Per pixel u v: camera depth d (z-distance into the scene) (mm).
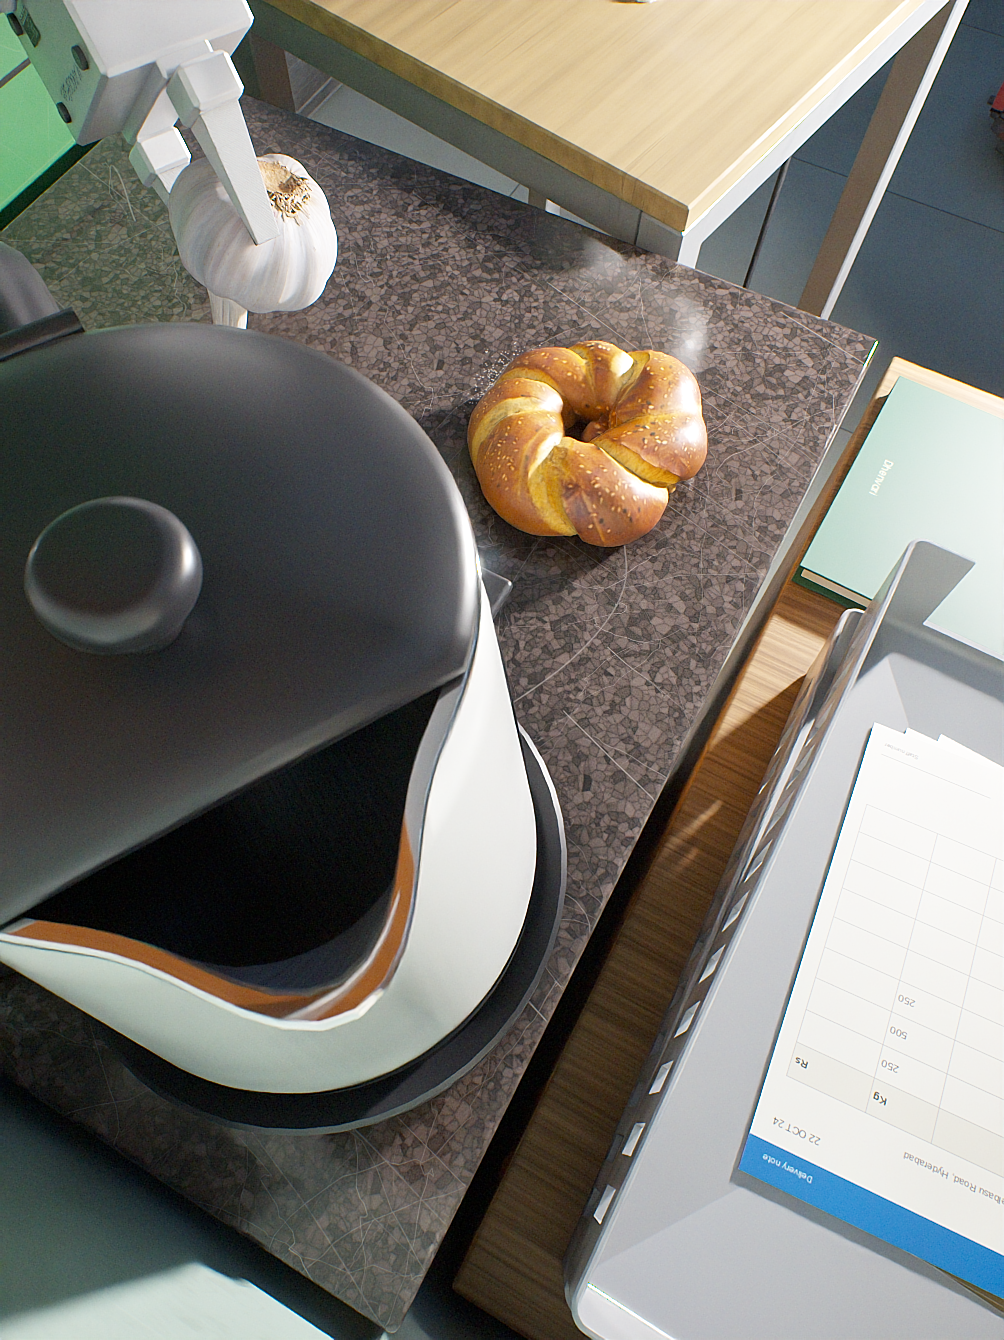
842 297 1686
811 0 550
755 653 542
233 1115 299
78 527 131
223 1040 203
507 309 476
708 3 547
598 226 523
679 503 427
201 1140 315
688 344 468
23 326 179
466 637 153
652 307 478
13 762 137
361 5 541
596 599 405
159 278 481
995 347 1642
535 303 478
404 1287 298
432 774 148
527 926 330
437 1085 302
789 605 555
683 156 491
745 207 1781
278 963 157
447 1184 311
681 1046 338
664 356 425
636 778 371
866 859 419
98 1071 323
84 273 481
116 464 159
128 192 507
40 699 141
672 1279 352
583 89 512
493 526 420
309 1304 314
